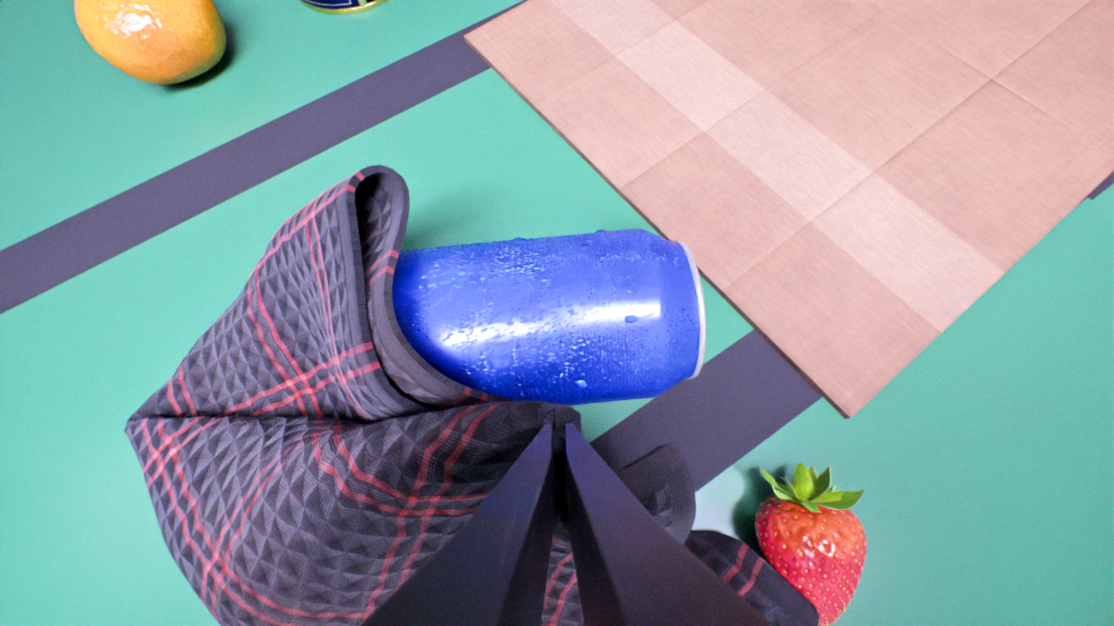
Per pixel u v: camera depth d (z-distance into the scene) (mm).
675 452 117
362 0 299
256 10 310
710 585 57
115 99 284
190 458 171
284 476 141
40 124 278
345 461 130
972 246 221
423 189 250
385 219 159
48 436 206
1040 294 216
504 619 55
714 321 216
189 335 223
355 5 301
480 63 284
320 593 139
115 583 183
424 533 133
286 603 140
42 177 262
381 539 131
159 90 285
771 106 258
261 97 280
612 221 239
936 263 218
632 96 264
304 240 164
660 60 274
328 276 154
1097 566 174
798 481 163
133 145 269
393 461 123
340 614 144
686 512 120
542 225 239
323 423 164
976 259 218
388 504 125
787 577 156
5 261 242
